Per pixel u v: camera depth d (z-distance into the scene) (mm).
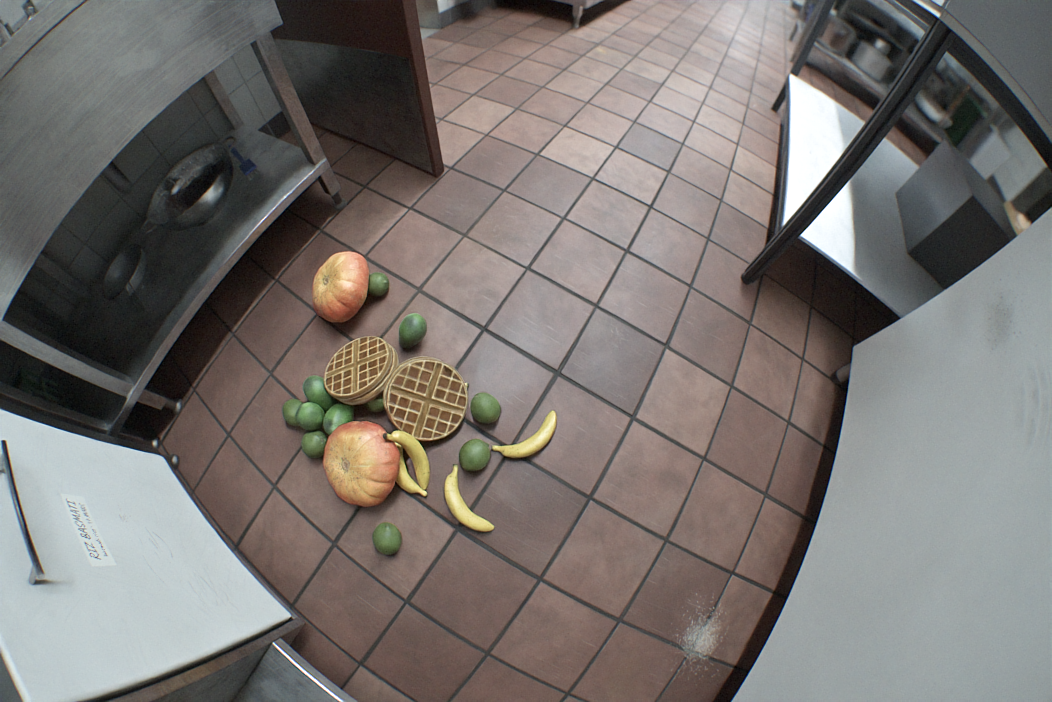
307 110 1173
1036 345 172
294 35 823
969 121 1062
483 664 581
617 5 1846
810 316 901
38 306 552
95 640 158
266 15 474
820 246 725
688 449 766
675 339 876
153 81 366
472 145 1167
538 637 606
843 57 1482
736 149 1202
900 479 396
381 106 925
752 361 848
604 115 1248
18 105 163
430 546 690
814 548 525
